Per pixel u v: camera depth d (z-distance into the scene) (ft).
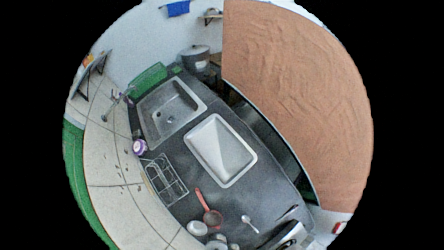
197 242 0.910
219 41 2.447
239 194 1.238
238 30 0.754
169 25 1.028
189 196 1.227
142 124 1.585
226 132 1.524
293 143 1.415
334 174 0.633
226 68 1.666
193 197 1.224
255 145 1.462
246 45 0.923
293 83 0.807
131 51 1.004
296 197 1.144
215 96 1.757
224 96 2.689
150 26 0.714
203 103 1.693
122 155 0.990
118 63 0.956
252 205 1.173
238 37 0.876
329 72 0.288
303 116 0.948
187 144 1.404
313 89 0.609
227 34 0.928
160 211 0.983
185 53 1.751
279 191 1.217
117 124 1.155
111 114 1.025
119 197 0.517
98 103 0.640
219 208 1.172
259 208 1.148
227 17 0.597
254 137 1.502
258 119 4.670
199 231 1.006
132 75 1.635
